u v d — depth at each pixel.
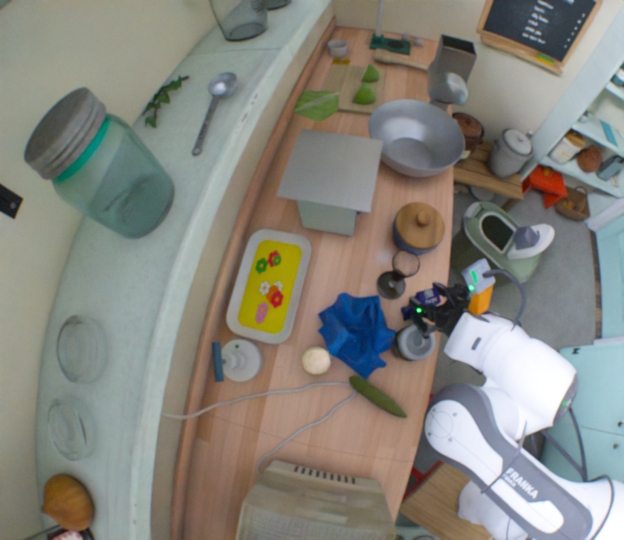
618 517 0.102
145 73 0.280
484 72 1.140
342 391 0.639
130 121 0.290
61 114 0.121
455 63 0.594
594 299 1.521
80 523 0.121
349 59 0.984
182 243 0.228
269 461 0.587
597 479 0.173
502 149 1.329
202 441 0.601
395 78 0.949
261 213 0.781
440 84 0.637
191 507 0.537
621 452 0.648
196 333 0.610
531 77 1.042
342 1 0.959
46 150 0.111
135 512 0.154
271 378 0.651
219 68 0.318
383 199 0.783
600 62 0.685
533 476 0.178
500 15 0.792
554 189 1.523
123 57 0.231
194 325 0.597
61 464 0.169
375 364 0.589
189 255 0.234
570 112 0.994
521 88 1.136
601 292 1.532
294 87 0.861
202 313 0.628
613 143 0.974
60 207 0.219
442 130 0.795
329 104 0.717
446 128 0.778
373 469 0.576
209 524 0.522
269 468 0.516
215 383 0.648
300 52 0.823
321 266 0.731
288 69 0.775
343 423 0.615
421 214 0.635
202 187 0.256
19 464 0.139
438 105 0.780
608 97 0.884
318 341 0.676
